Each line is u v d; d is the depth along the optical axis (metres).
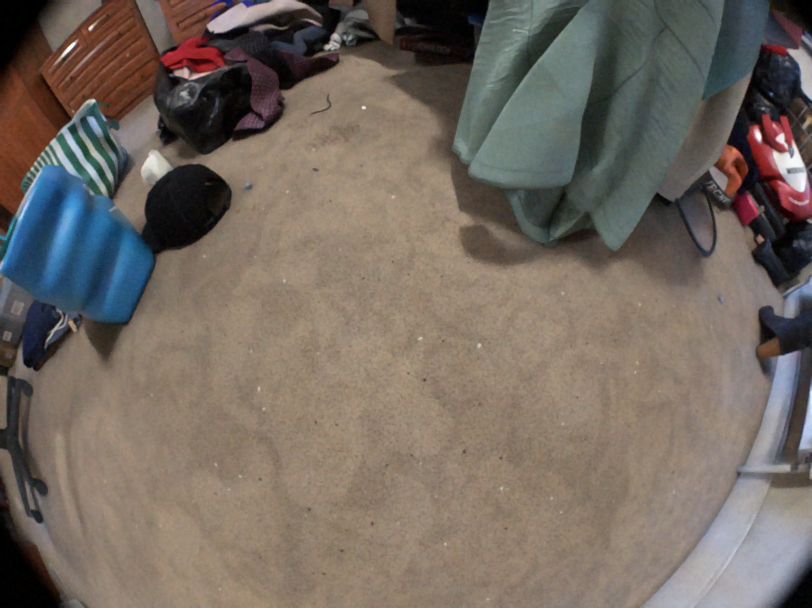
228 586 0.166
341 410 0.288
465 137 0.335
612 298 0.346
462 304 0.338
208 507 0.220
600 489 0.245
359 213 0.389
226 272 0.351
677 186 0.342
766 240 0.346
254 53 0.417
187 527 0.198
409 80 0.566
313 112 0.507
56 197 0.113
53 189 0.103
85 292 0.202
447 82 0.565
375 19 0.478
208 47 0.379
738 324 0.329
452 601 0.190
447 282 0.349
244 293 0.339
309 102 0.529
